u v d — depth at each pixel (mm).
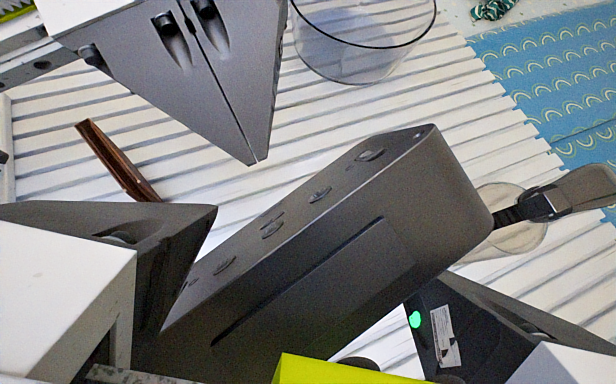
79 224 54
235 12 100
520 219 210
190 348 80
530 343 54
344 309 82
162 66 100
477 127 488
